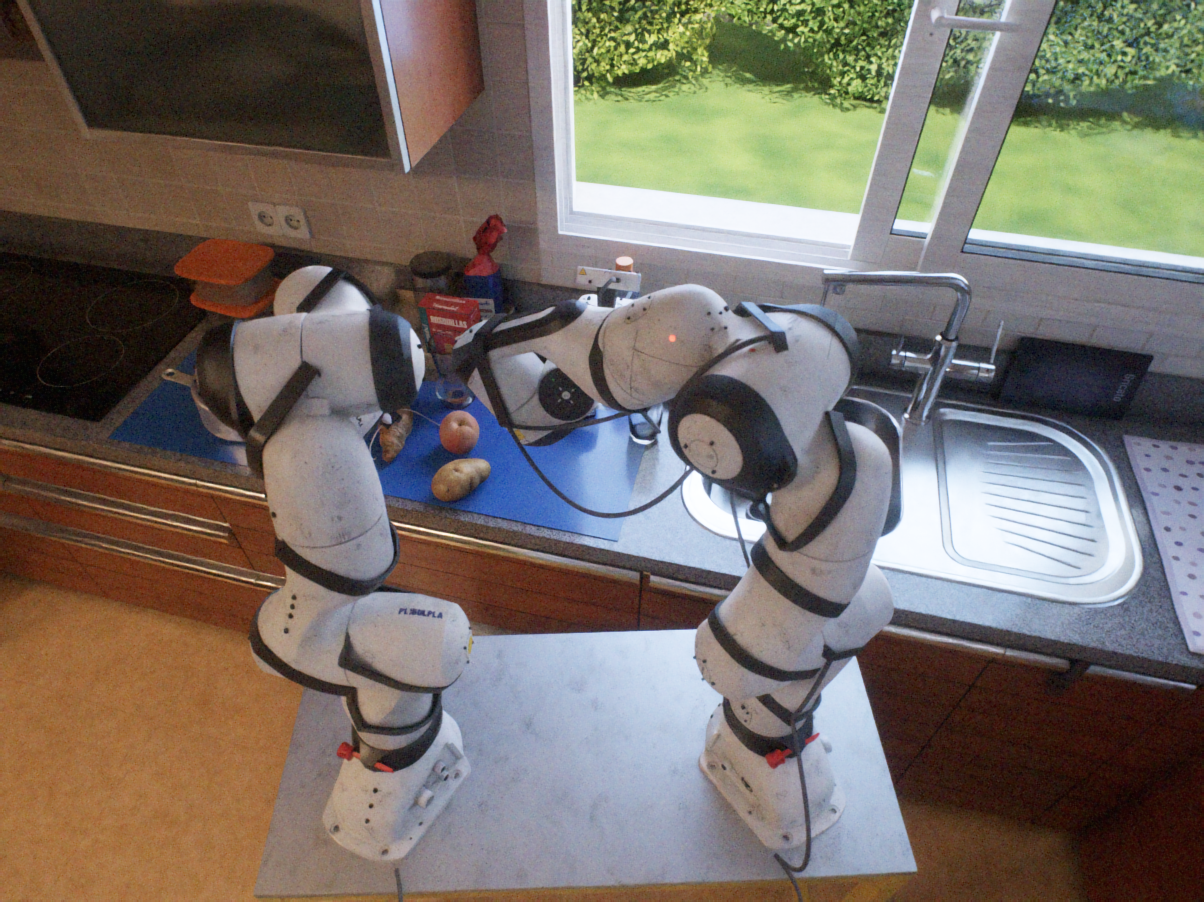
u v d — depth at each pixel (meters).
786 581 0.753
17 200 1.924
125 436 1.505
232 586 1.850
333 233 1.744
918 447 1.468
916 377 1.600
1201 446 1.455
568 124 1.502
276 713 1.992
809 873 1.000
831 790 1.027
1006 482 1.412
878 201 1.417
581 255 1.618
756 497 0.766
